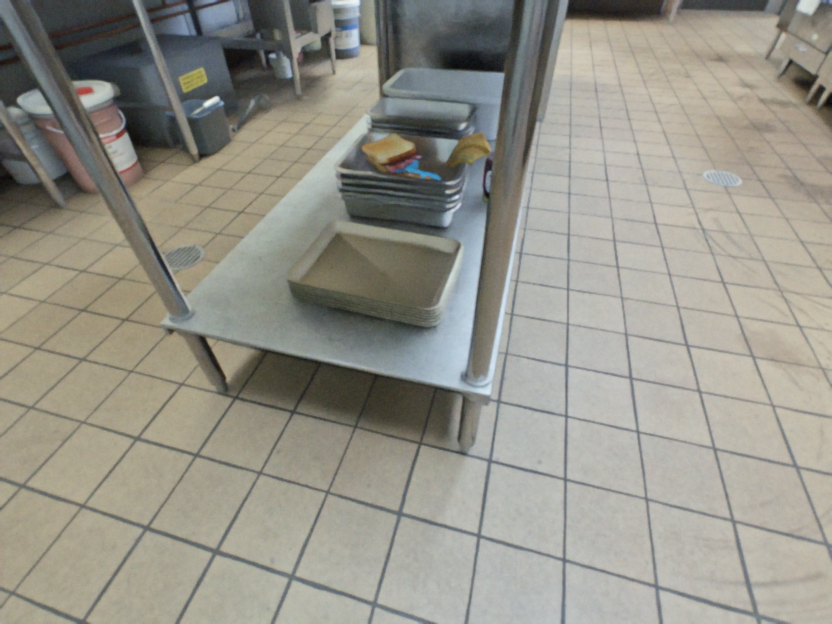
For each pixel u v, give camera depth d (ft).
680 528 2.667
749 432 3.140
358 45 11.080
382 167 3.519
